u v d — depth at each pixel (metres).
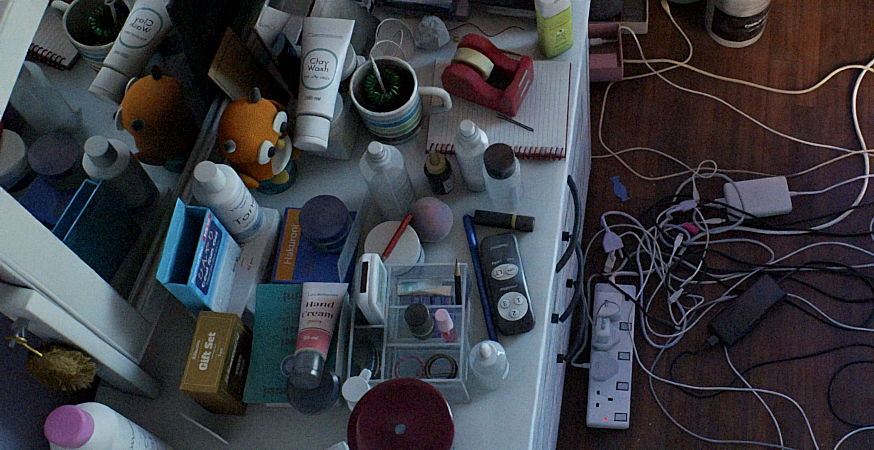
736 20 2.473
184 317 1.505
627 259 2.380
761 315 2.302
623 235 2.406
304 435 1.446
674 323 2.333
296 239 1.507
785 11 2.612
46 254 1.165
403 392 1.262
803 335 2.323
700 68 2.557
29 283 1.147
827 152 2.477
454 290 1.517
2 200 1.069
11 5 1.014
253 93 1.444
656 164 2.468
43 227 1.148
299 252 1.500
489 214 1.537
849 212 2.418
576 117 1.945
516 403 1.459
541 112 1.607
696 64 2.561
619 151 2.480
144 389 1.424
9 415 1.362
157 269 1.314
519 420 1.451
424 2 1.644
